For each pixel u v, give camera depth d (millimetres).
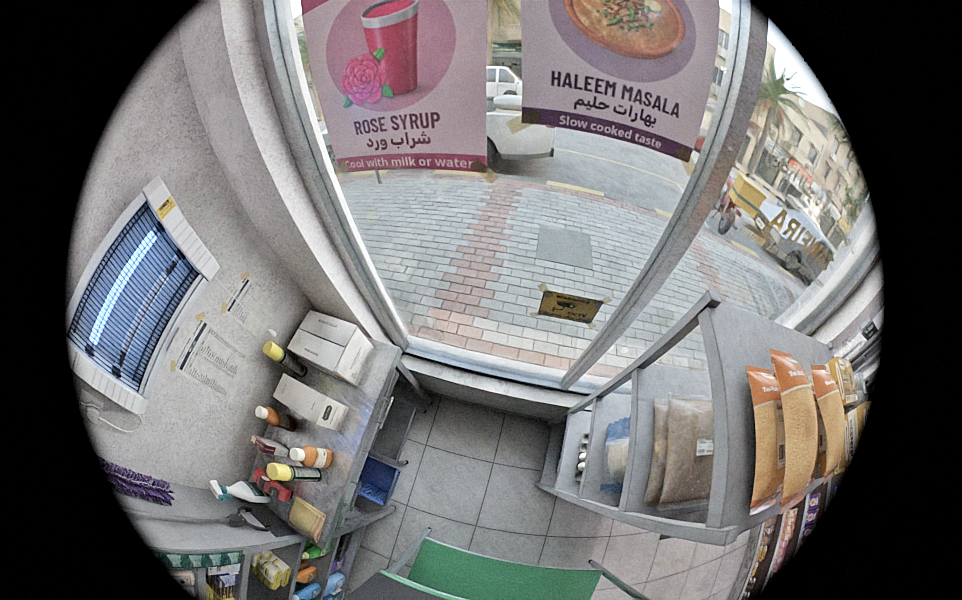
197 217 354
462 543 1005
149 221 186
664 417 454
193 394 376
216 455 415
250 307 616
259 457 601
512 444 1399
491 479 1267
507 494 1202
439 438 1438
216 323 481
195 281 340
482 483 1253
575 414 1070
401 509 1138
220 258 469
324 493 566
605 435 718
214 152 332
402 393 1626
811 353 202
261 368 681
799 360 209
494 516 1116
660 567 642
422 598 352
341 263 740
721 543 86
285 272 756
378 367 863
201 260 344
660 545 769
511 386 1187
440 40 228
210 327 458
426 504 1168
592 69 217
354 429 720
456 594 653
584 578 651
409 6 174
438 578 722
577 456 944
